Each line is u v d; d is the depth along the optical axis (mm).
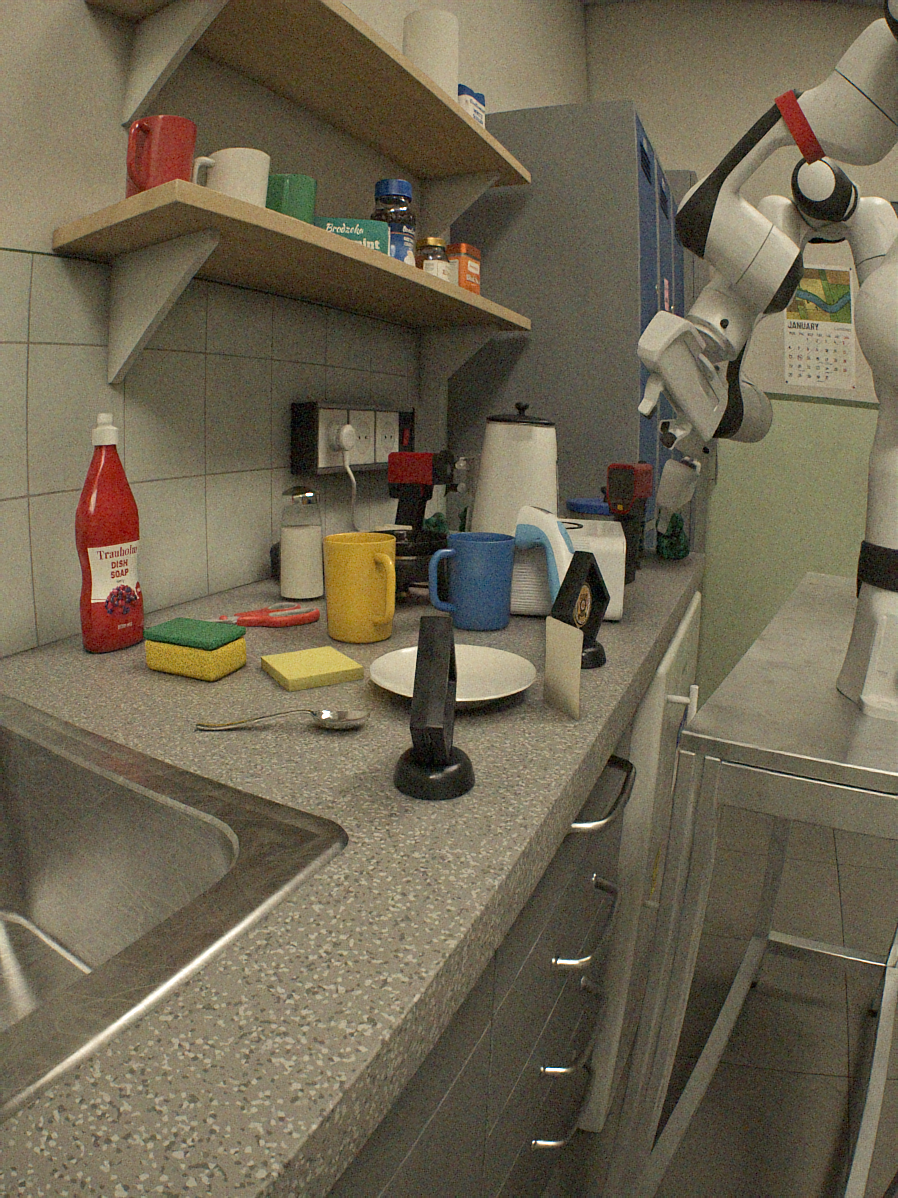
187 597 950
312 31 801
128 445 826
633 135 1385
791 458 2603
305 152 1082
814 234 1094
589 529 941
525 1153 698
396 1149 364
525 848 398
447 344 1484
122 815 446
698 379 935
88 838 469
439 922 328
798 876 1926
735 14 2348
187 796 429
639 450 1521
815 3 2181
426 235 1466
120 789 443
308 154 1090
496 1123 562
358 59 893
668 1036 638
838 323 2433
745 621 2774
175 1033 240
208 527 978
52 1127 180
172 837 424
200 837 412
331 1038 249
